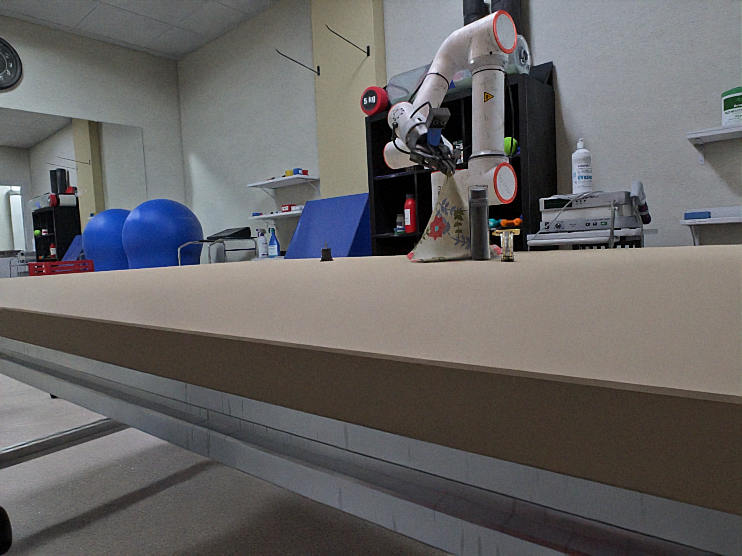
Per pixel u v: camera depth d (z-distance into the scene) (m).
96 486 1.590
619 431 0.127
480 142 1.364
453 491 0.184
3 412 2.429
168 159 4.833
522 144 2.247
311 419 0.214
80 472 1.700
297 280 0.617
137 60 4.583
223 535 1.281
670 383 0.124
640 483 0.125
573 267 0.601
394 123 1.185
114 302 0.435
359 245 3.055
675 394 0.119
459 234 0.995
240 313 0.312
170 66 4.837
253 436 0.254
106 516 1.400
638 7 2.235
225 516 1.374
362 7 3.136
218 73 4.430
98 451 1.882
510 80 2.257
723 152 2.077
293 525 1.314
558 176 2.543
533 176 2.286
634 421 0.125
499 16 1.321
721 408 0.113
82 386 0.372
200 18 4.035
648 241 2.297
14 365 0.468
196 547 1.233
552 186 2.483
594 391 0.130
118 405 0.333
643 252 0.948
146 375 0.304
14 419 2.312
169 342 0.264
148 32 4.232
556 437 0.138
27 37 3.892
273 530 1.294
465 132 2.445
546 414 0.139
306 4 3.628
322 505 1.410
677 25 2.143
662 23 2.179
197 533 1.295
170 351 0.264
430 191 2.758
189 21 4.076
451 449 0.171
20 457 1.376
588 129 2.426
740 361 0.141
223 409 0.255
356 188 3.305
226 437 0.257
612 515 0.140
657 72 2.210
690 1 2.103
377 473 0.206
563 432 0.136
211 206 4.688
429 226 1.067
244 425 0.262
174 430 0.289
